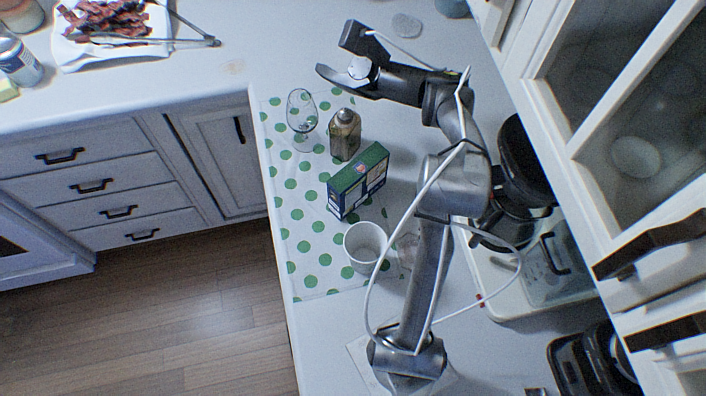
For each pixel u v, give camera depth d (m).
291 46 1.202
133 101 1.130
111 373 1.735
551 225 0.926
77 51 1.140
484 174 0.518
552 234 0.738
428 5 1.262
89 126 1.167
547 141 0.466
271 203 1.019
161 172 1.425
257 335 1.793
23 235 1.471
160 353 1.765
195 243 1.948
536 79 0.481
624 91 0.353
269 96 1.136
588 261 0.437
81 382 1.721
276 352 1.767
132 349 1.771
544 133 0.469
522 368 0.877
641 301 0.390
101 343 1.779
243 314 1.826
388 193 1.028
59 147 1.219
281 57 1.187
